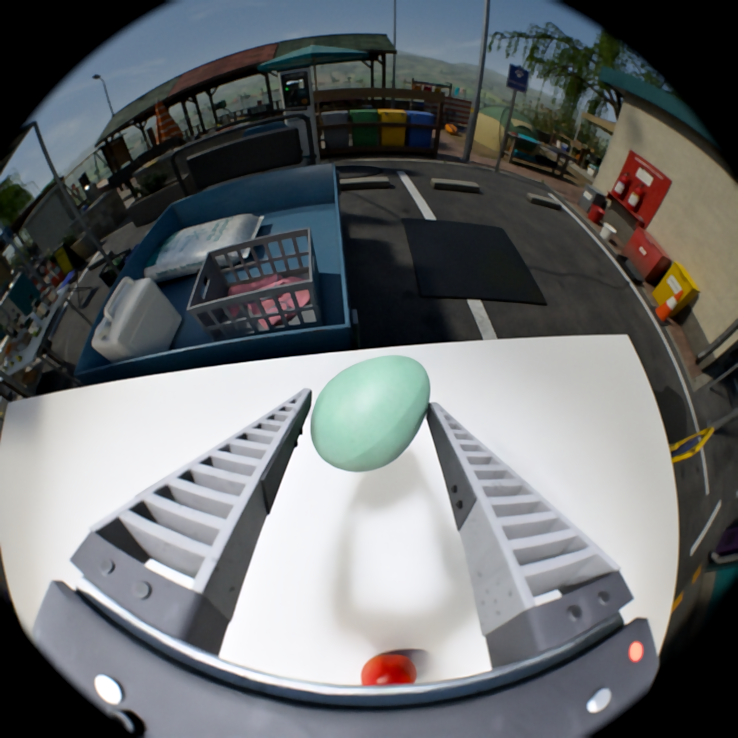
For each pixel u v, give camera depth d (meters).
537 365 0.320
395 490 0.256
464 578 0.208
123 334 0.594
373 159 2.894
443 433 0.112
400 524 0.240
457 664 0.155
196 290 0.695
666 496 0.203
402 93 2.025
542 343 0.337
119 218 2.801
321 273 0.994
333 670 0.158
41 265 2.657
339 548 0.229
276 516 0.244
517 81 1.397
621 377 0.308
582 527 0.216
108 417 0.290
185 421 0.291
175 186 2.267
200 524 0.050
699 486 0.780
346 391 0.126
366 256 1.779
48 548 0.154
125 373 0.591
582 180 3.779
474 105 2.118
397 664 0.142
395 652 0.170
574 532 0.053
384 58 2.978
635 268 1.888
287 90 1.597
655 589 0.126
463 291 1.584
